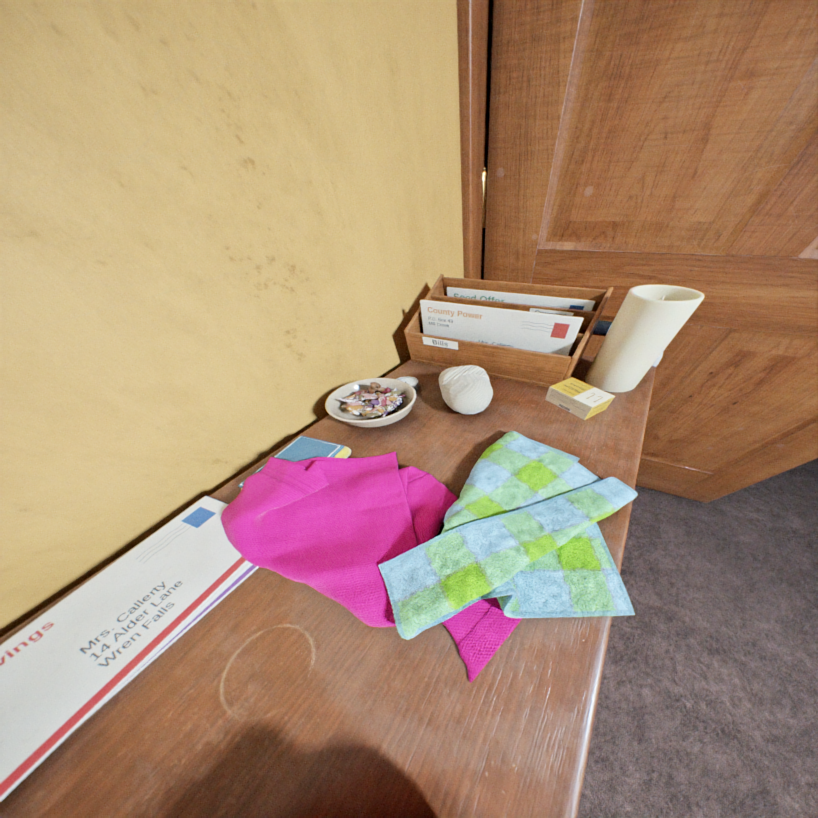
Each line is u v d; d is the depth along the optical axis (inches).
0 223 5.88
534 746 6.00
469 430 13.56
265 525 9.31
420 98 12.70
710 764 23.60
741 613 31.51
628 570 35.26
